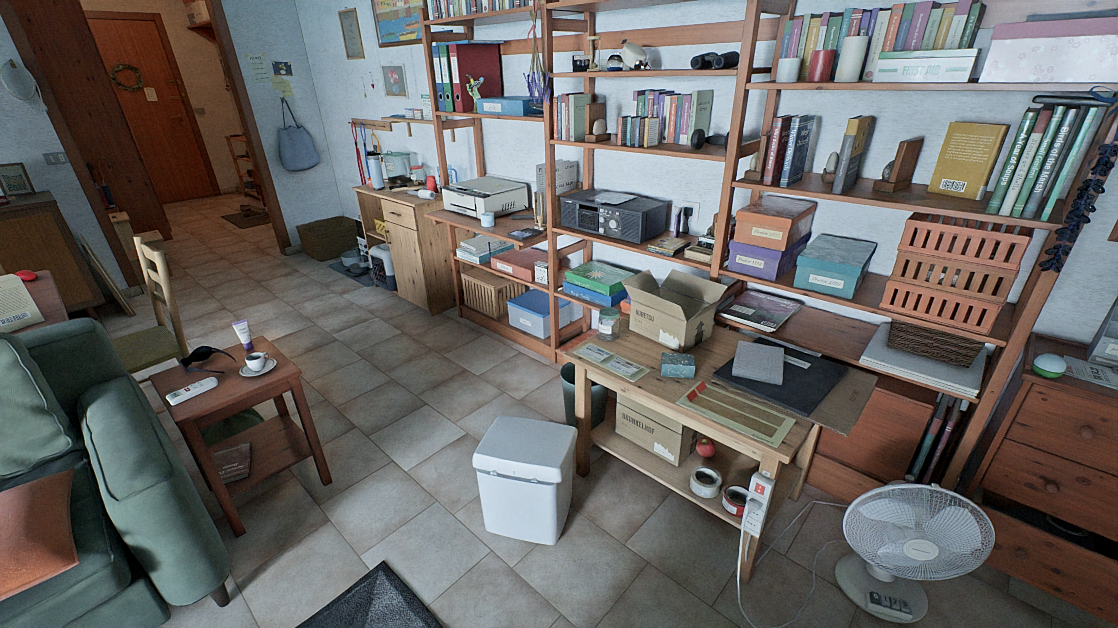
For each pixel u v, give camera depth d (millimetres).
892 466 1673
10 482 1471
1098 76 1063
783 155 1622
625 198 2223
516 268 2719
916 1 1451
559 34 2349
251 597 1578
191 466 2117
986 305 1335
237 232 5252
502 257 2833
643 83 2141
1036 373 1346
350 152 4242
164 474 1288
